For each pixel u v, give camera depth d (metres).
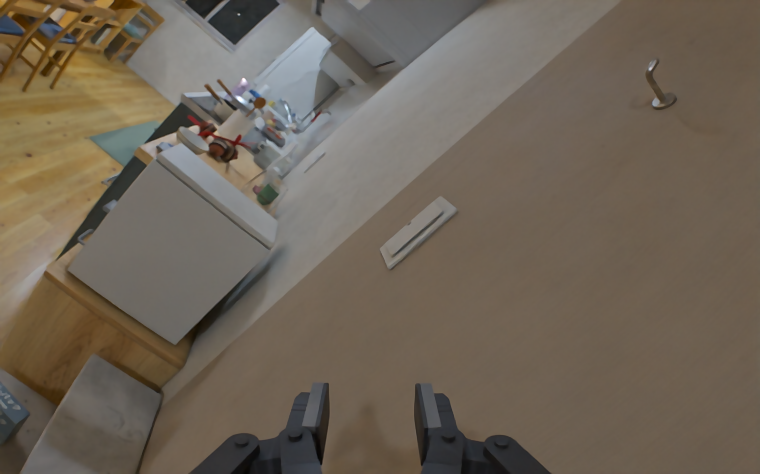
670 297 0.239
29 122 2.023
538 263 0.359
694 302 0.223
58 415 0.618
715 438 0.161
